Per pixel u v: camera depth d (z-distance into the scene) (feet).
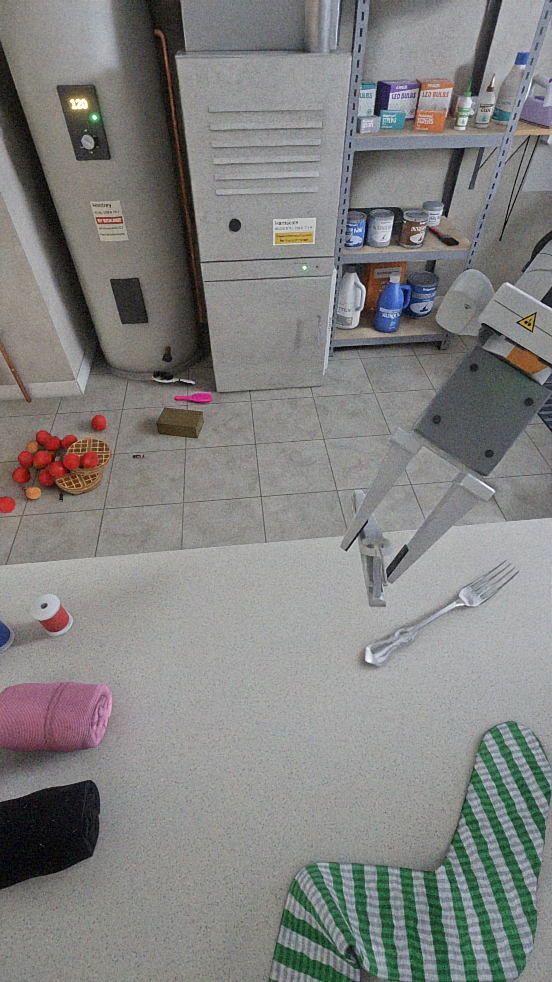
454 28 6.065
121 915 1.113
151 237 6.117
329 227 5.592
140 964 1.058
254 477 6.098
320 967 1.044
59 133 5.143
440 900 1.097
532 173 7.433
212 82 4.479
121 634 1.583
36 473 6.144
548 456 6.365
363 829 1.224
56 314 6.515
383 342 7.901
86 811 1.153
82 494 5.898
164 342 7.223
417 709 1.423
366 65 6.252
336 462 6.285
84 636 1.578
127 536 5.461
